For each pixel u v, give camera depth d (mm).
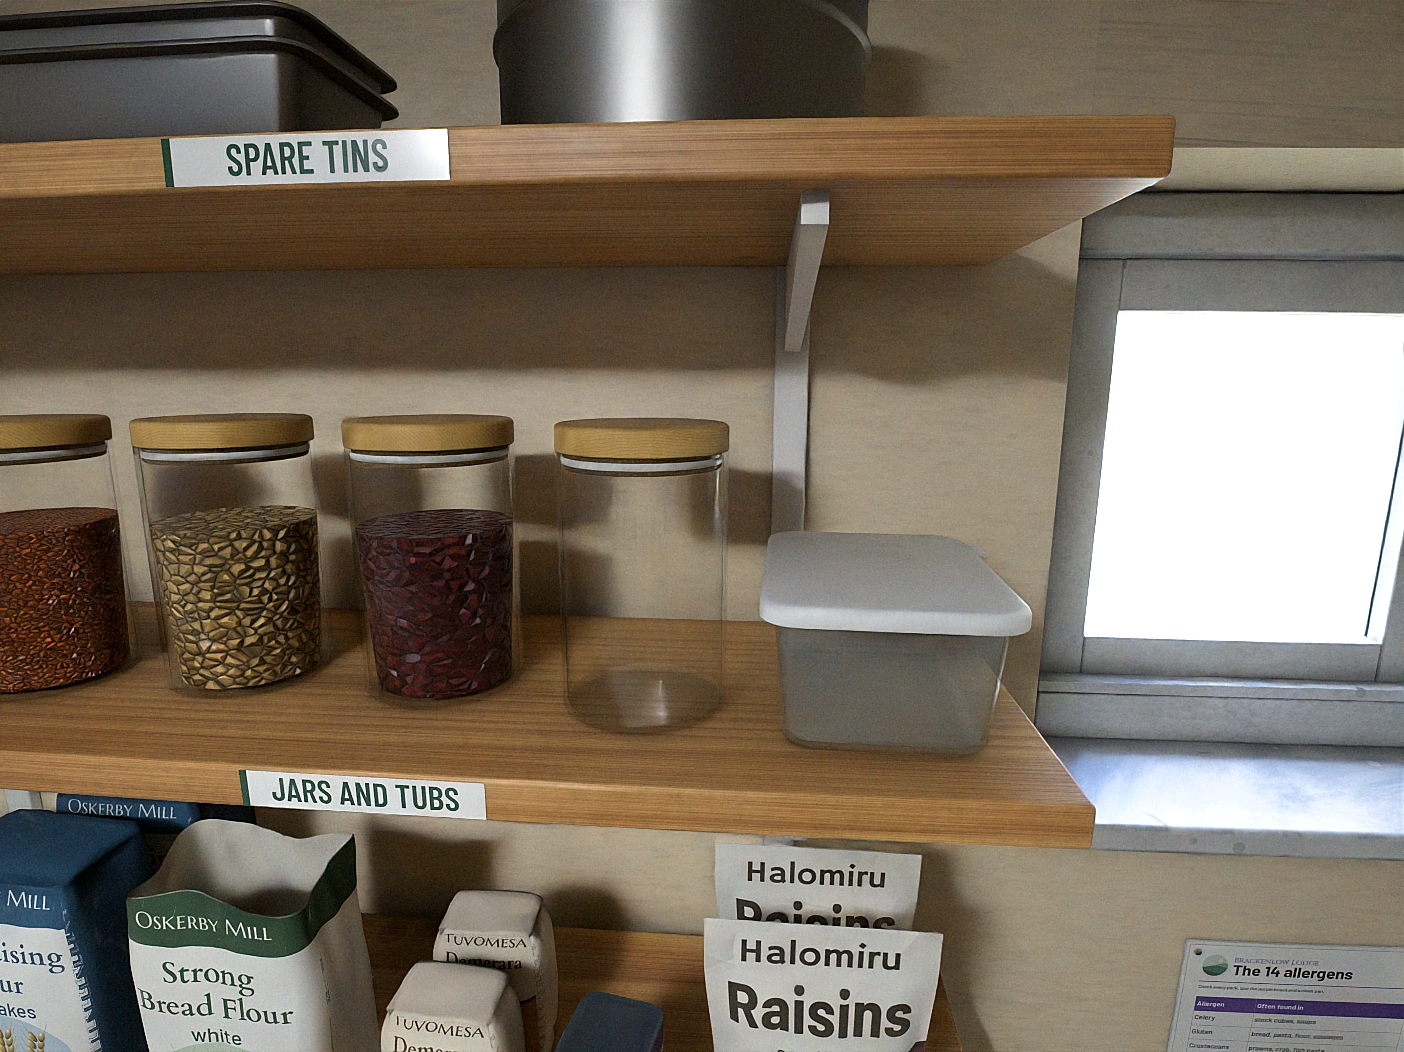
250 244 462
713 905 682
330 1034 458
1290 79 517
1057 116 294
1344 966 642
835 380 582
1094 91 528
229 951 434
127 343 621
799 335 520
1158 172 294
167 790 387
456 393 607
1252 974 650
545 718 436
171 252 491
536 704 455
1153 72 523
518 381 601
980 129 296
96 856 472
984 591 399
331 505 635
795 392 574
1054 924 659
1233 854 608
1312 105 519
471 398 607
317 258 521
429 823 688
